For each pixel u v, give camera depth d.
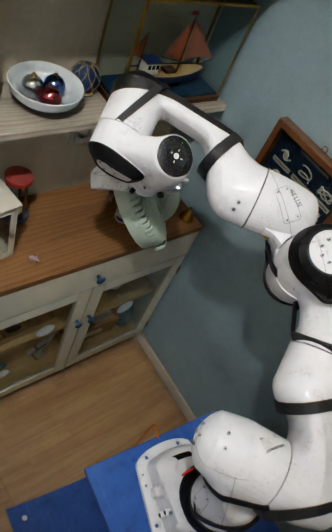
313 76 1.056
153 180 0.796
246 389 1.566
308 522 0.632
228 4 1.004
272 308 1.364
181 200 1.531
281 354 1.387
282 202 0.740
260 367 1.479
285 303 0.814
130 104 0.769
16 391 1.768
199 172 0.806
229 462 0.632
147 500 0.908
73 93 1.018
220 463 0.635
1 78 1.001
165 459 0.912
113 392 1.888
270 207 0.741
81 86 1.003
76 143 1.282
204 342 1.684
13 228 1.101
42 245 1.232
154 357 1.988
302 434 0.674
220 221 1.437
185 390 1.882
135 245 1.339
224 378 1.648
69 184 1.418
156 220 1.102
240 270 1.427
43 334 1.458
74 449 1.703
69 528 1.520
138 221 1.047
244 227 0.786
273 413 1.490
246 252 1.384
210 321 1.620
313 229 0.681
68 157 1.321
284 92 1.130
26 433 1.684
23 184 1.144
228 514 0.712
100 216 1.366
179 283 1.707
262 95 1.185
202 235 1.525
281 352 1.385
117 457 0.951
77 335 1.609
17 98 0.933
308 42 1.040
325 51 1.014
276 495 0.627
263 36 1.131
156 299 1.787
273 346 1.405
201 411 1.829
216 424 0.661
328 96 1.041
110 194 1.376
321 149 1.086
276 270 0.749
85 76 1.025
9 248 1.151
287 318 1.328
